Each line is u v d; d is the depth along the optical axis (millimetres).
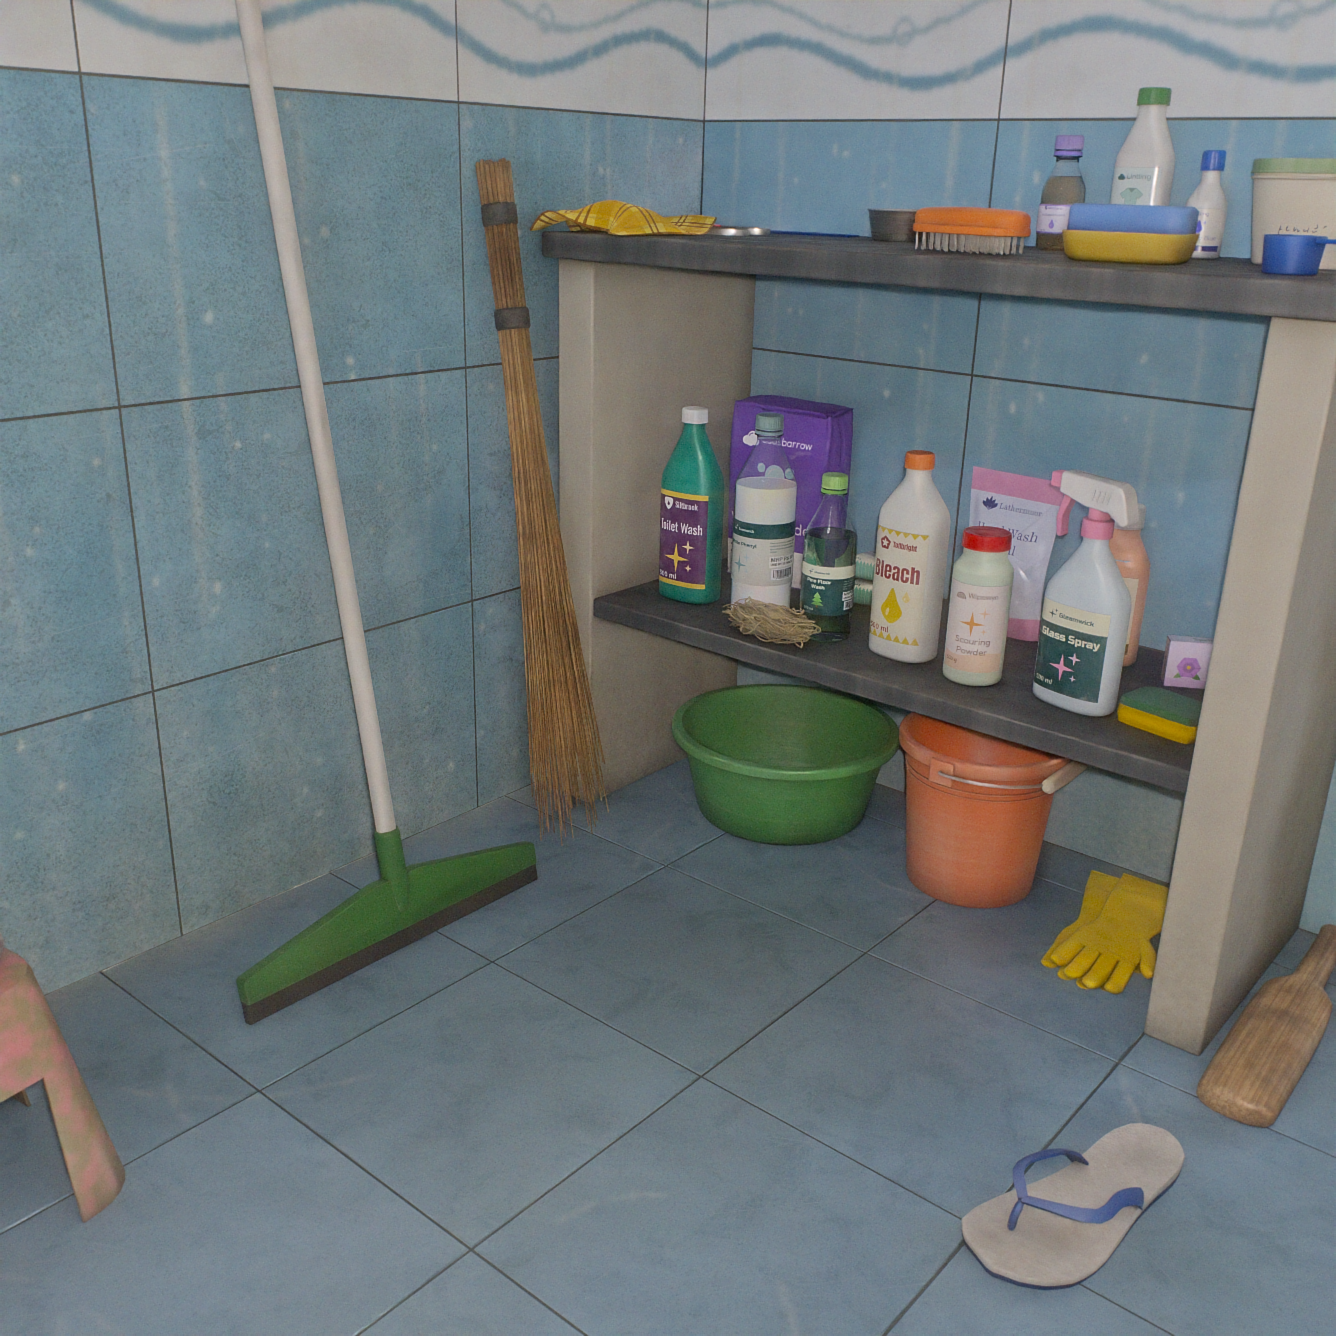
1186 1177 1186
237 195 1343
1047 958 1510
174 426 1352
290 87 1359
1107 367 1570
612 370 1677
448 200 1546
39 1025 1063
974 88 1588
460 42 1505
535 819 1809
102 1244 1080
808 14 1704
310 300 1437
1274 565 1180
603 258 1559
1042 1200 1096
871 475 1817
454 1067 1304
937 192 1652
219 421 1389
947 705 1443
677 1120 1240
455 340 1604
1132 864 1711
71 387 1261
